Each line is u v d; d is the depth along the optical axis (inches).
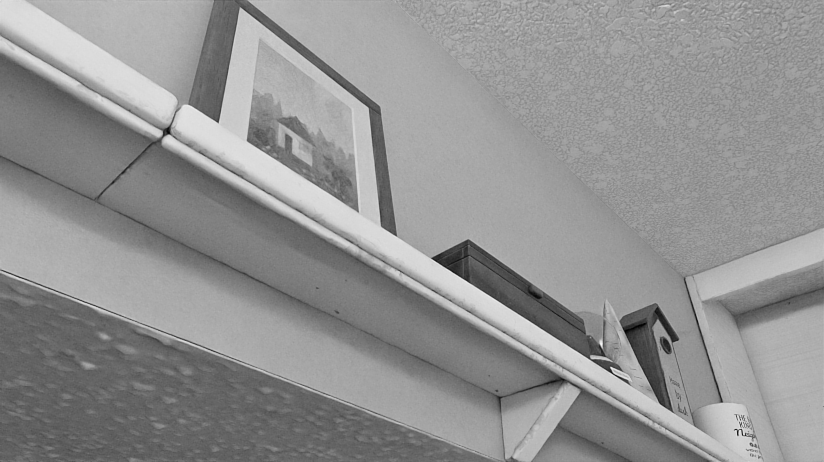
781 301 57.25
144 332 14.87
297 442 21.56
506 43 34.93
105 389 17.87
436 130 30.34
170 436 21.23
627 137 40.73
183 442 21.71
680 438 27.67
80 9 17.10
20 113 12.67
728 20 33.52
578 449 27.84
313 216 15.00
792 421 52.24
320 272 17.39
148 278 15.25
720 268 52.43
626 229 47.62
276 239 16.12
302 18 25.41
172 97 12.94
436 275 17.68
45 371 16.89
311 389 17.68
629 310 40.54
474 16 33.56
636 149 41.62
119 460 23.61
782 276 48.92
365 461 23.24
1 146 13.47
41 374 17.07
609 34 34.35
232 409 19.02
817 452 50.02
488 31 34.31
